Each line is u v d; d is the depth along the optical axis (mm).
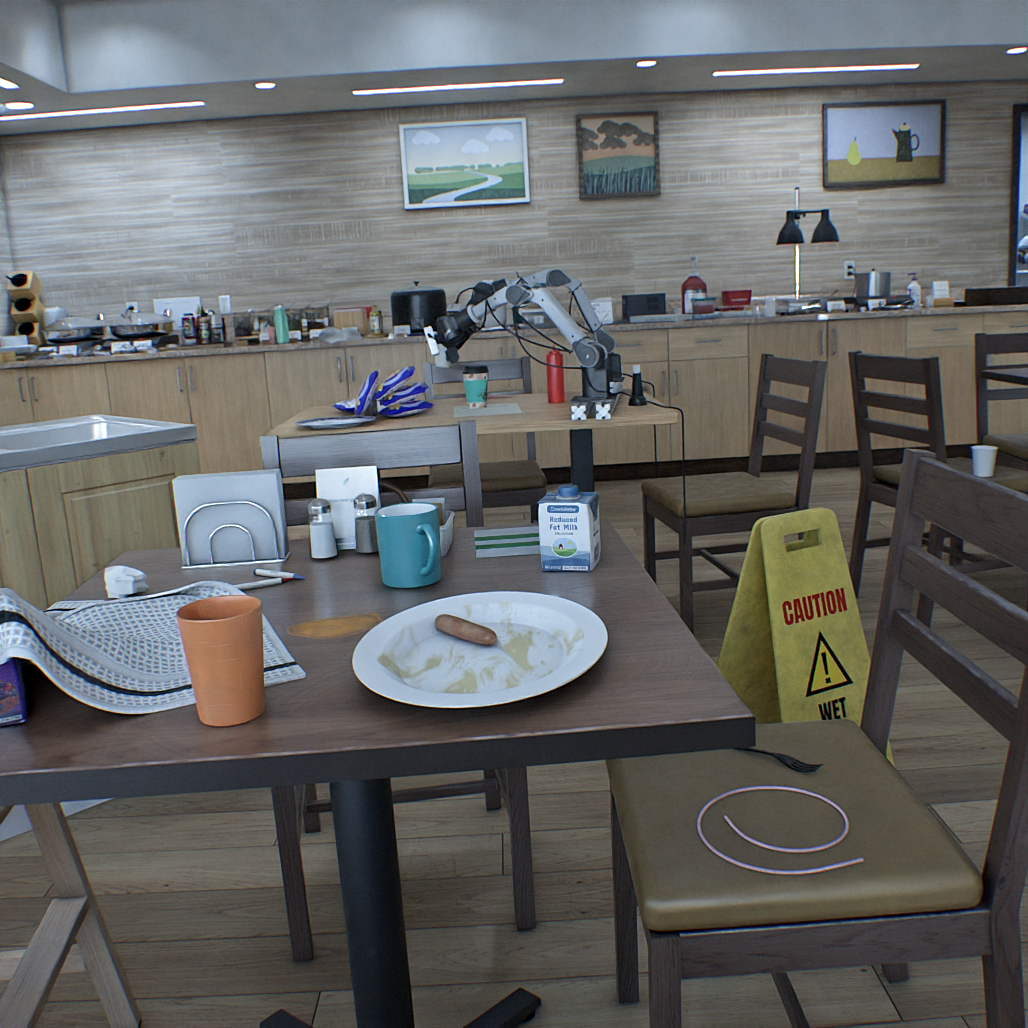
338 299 6305
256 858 2008
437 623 1052
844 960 1078
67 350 5700
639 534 4499
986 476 3102
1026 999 1479
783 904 1055
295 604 1195
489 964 1647
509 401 3343
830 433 5675
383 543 1230
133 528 2233
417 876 1917
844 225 6263
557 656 971
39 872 1988
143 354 5480
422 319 5679
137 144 6076
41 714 898
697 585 3046
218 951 1715
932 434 2946
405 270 6274
